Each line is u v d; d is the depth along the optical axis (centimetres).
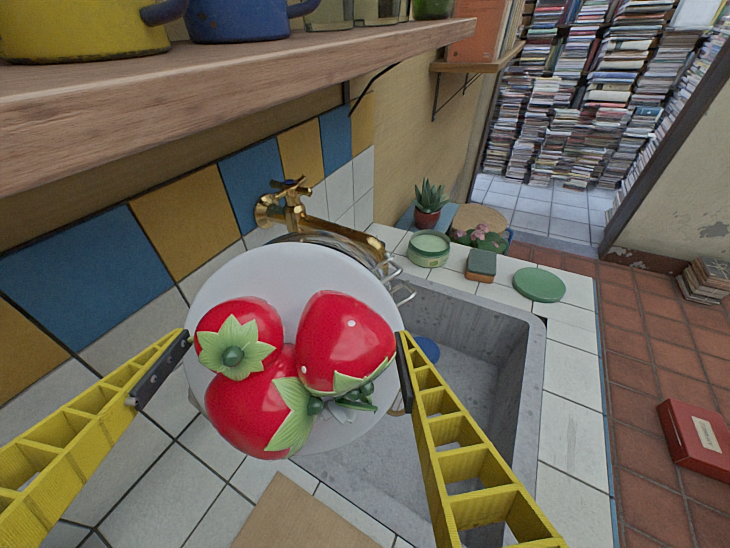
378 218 94.8
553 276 66.6
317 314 9.8
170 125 12.4
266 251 12.1
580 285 66.0
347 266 12.3
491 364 69.8
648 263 195.9
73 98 9.6
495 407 59.8
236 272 12.3
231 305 9.7
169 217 33.8
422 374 9.8
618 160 271.4
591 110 270.0
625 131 259.0
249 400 9.6
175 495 39.8
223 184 39.2
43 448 7.1
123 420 8.8
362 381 9.3
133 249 31.4
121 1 14.6
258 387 9.7
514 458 41.2
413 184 117.9
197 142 34.9
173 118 12.4
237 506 38.6
